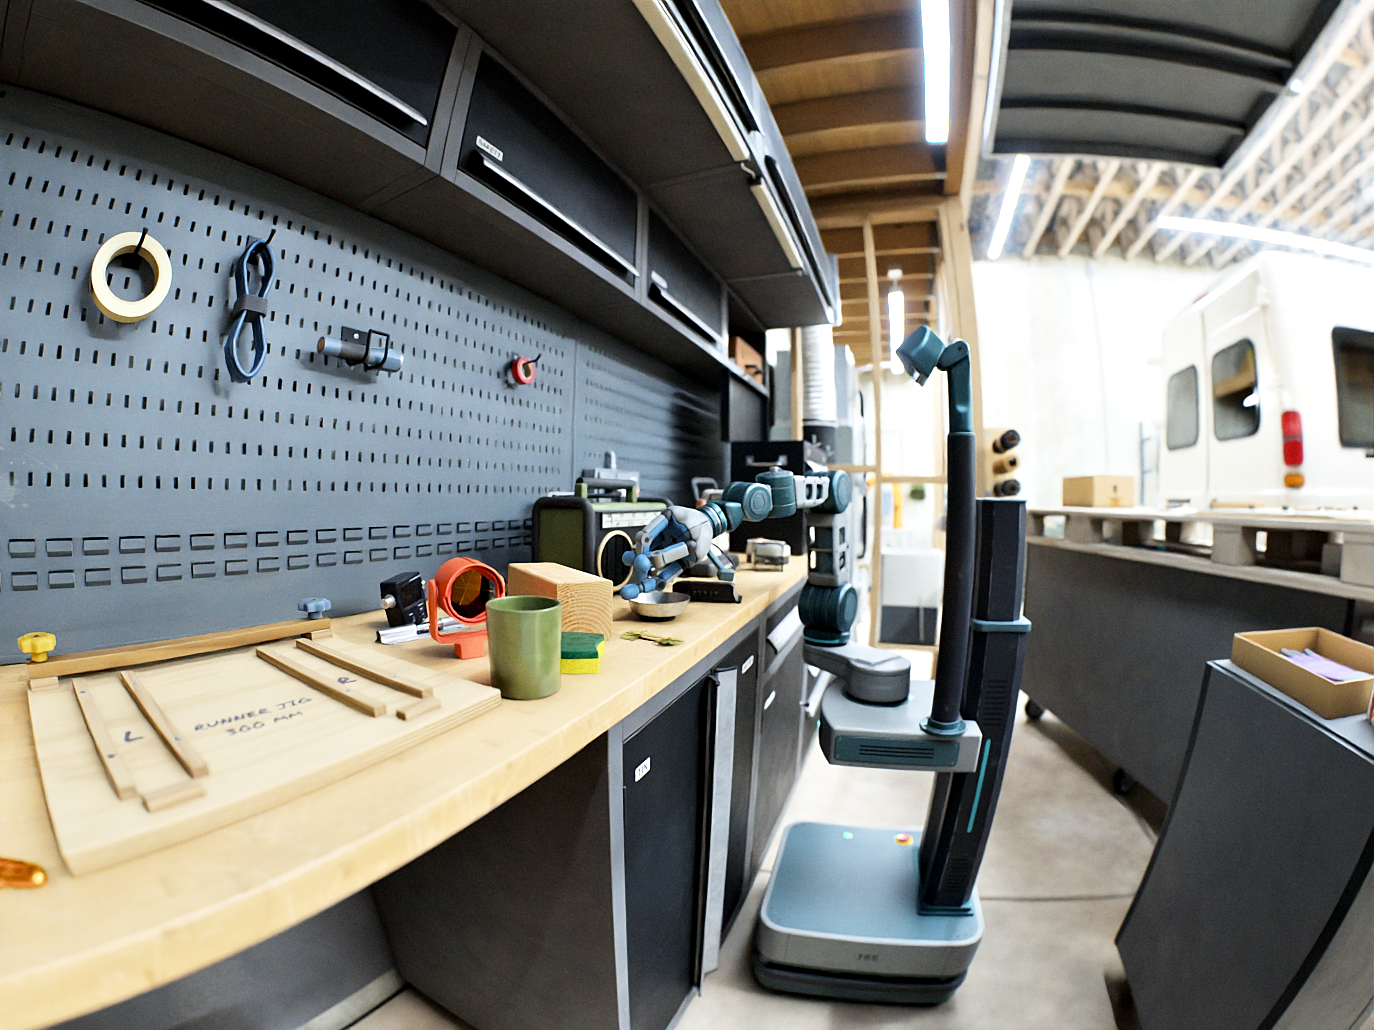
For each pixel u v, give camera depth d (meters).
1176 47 0.771
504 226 0.858
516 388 1.152
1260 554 1.119
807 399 2.861
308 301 0.676
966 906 0.809
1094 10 0.803
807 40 1.391
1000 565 0.844
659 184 1.247
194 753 0.240
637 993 0.588
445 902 0.671
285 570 0.659
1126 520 1.654
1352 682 0.288
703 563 1.324
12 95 0.175
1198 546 1.476
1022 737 2.030
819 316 2.250
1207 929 0.373
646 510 1.095
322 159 0.579
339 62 0.475
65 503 0.358
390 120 0.574
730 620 0.881
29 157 0.233
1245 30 0.541
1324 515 0.597
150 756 0.228
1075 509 1.823
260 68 0.379
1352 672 0.338
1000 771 0.818
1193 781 0.595
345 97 0.500
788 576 1.337
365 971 0.697
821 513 1.127
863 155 2.085
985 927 0.952
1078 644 1.762
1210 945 0.344
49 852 0.111
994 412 5.492
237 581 0.585
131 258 0.402
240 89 0.389
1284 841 0.295
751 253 1.656
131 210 0.392
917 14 1.224
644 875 0.614
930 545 5.808
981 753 0.828
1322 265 1.343
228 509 0.576
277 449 0.648
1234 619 0.920
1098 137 1.353
